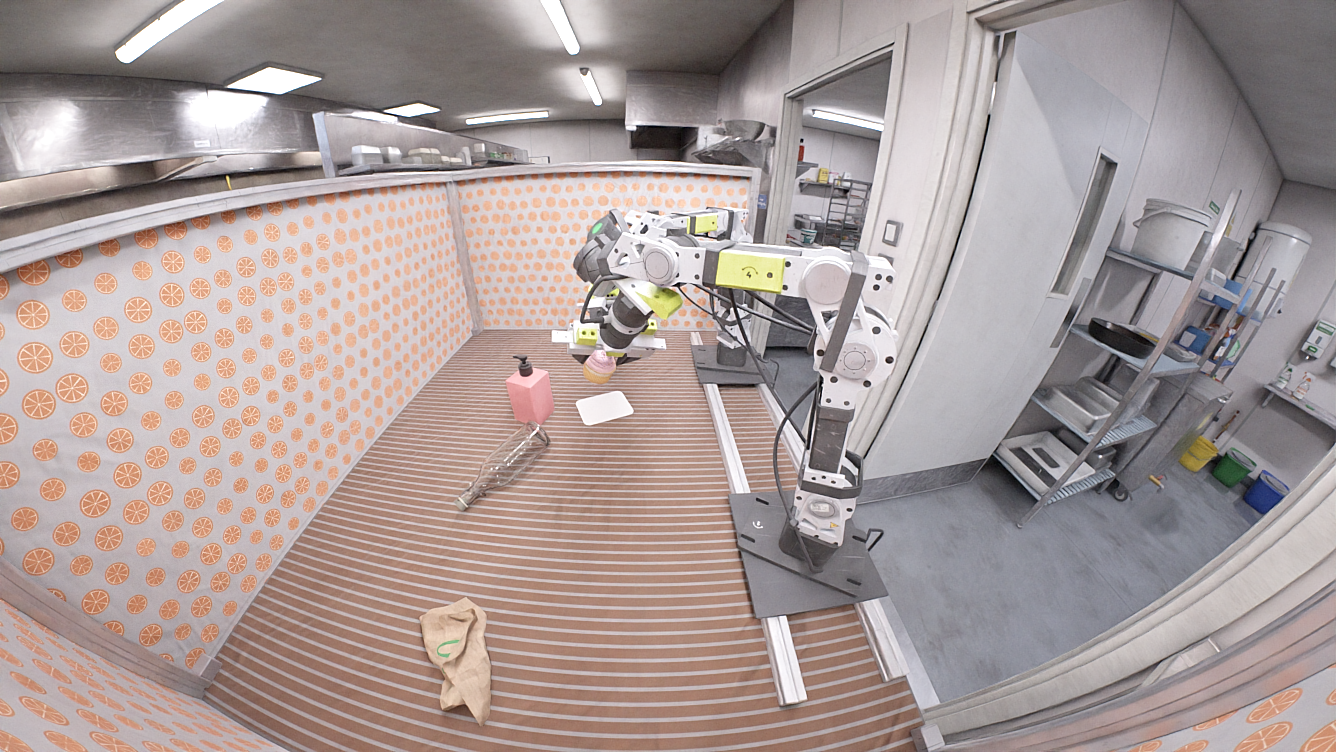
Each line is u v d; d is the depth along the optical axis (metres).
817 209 5.941
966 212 0.850
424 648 0.346
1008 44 0.511
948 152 0.720
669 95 3.136
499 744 0.260
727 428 0.752
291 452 0.464
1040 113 0.576
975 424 1.226
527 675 0.338
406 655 0.332
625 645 0.383
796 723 0.283
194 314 0.293
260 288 0.404
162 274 0.242
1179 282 0.951
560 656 0.364
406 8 1.348
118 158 0.823
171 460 0.251
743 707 0.308
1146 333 0.983
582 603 0.434
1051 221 0.742
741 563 0.493
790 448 0.703
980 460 1.387
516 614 0.410
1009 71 0.537
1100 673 0.253
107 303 0.176
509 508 0.579
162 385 0.248
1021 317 0.936
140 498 0.201
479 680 0.302
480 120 4.747
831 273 0.274
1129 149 0.572
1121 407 0.764
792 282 0.306
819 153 5.392
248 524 0.355
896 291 1.001
